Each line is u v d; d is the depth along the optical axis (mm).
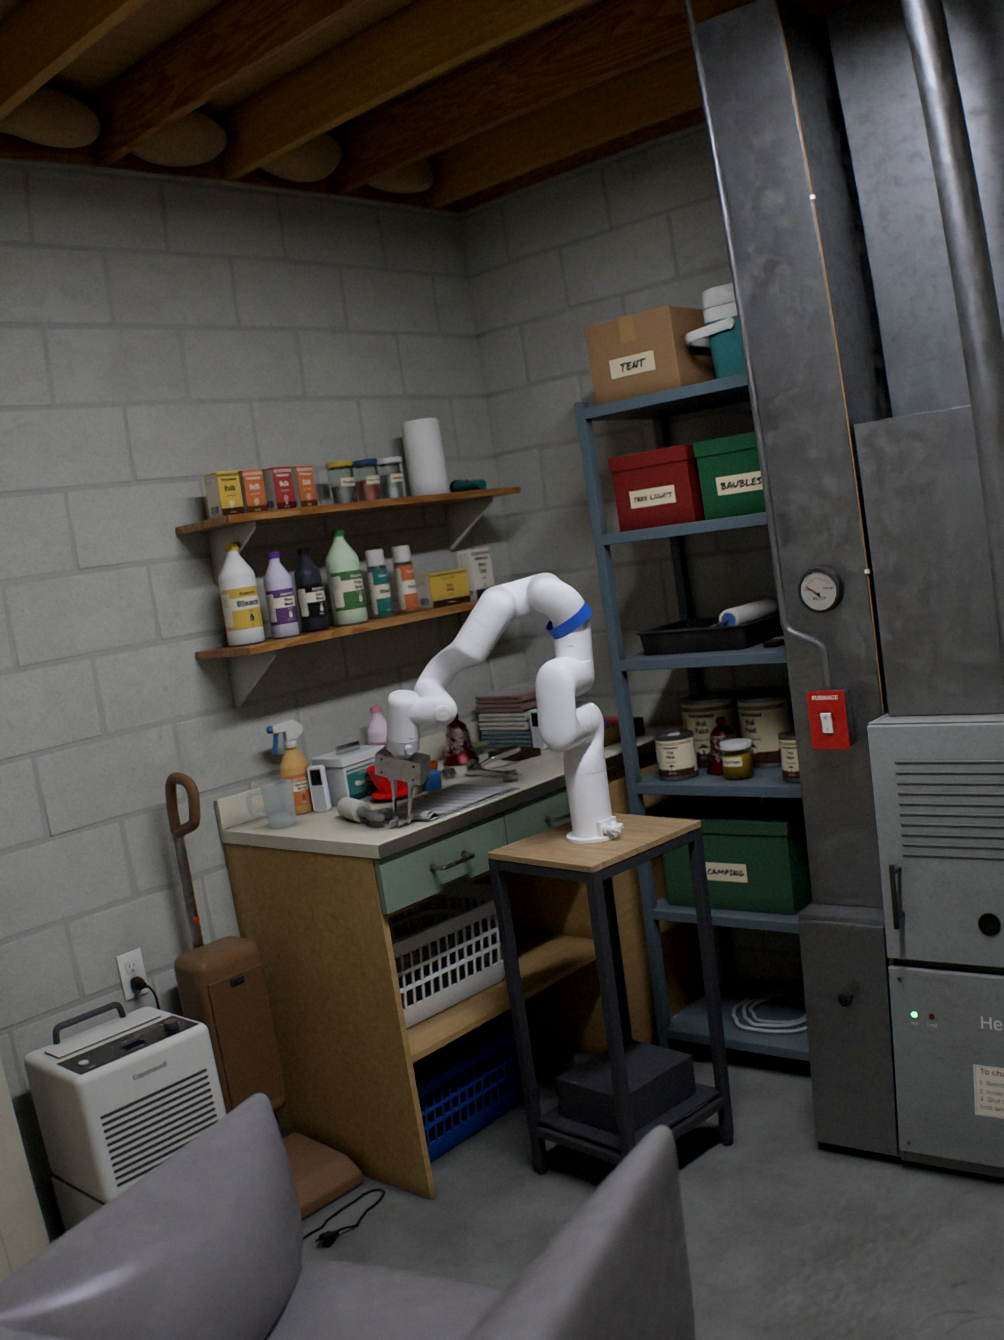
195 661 3058
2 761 2655
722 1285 2264
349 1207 2799
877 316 2635
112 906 2846
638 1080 2728
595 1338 1230
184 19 2517
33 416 2738
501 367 3862
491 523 3914
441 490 3490
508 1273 2430
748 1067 3237
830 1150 2714
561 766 3270
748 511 2974
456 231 3849
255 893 3031
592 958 3295
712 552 3468
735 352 2933
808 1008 2675
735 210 2548
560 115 3360
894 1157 2624
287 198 3328
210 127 2996
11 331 2696
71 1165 2475
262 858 2983
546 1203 2697
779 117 2434
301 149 3227
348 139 3383
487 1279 2418
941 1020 2440
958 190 2135
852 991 2591
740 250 2559
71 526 2809
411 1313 1559
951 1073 2440
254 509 3036
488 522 3903
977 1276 2120
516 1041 2807
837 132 2555
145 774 2933
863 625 2529
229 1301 1488
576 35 2812
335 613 3237
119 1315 1358
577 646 2668
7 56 2345
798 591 2594
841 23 2487
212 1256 1508
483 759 3560
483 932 3284
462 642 2686
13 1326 1284
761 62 2433
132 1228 1480
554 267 3654
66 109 2681
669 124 3299
